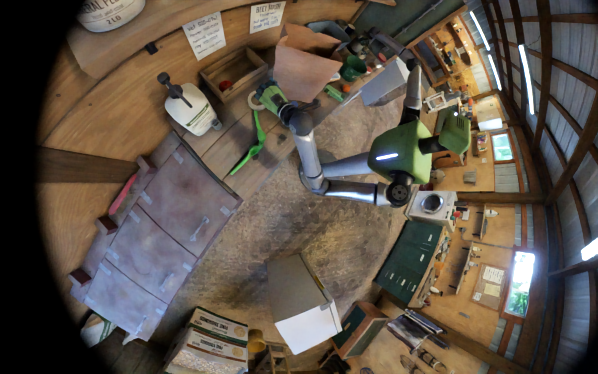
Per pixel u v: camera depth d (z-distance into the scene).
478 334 0.695
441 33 2.818
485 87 3.246
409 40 0.832
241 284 1.084
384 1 0.522
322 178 0.574
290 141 0.684
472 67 3.094
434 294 1.518
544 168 1.100
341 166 1.106
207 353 0.403
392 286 1.698
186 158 0.483
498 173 1.957
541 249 0.723
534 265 0.702
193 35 0.226
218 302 0.892
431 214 2.114
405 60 0.635
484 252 1.388
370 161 0.724
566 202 0.583
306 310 0.667
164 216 0.390
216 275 0.961
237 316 0.956
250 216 1.265
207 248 0.869
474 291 1.125
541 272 0.588
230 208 0.597
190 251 0.443
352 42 0.887
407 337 0.955
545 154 1.092
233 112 0.536
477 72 3.091
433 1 0.488
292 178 1.539
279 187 1.456
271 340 1.071
